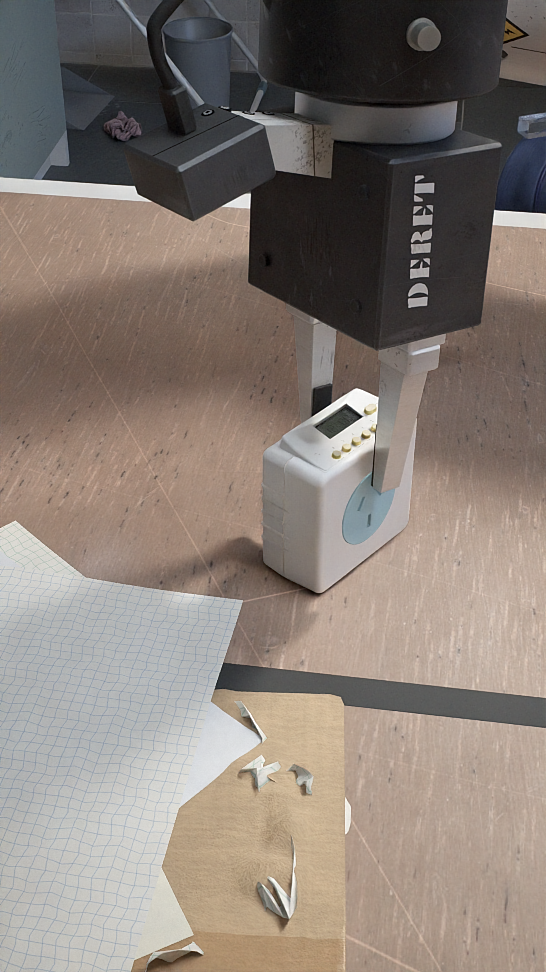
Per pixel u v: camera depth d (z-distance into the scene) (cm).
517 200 212.1
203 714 56.3
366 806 53.2
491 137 322.0
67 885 49.5
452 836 52.0
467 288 56.6
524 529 67.2
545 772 54.6
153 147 50.8
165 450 72.5
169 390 77.3
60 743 55.0
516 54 77.6
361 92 50.7
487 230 55.8
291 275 58.5
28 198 97.7
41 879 49.7
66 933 47.9
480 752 55.4
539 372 78.9
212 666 58.8
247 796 52.8
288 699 57.2
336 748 55.0
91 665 58.7
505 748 55.6
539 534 66.8
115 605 62.3
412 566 64.9
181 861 50.5
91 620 61.3
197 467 71.3
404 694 58.0
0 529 67.0
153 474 70.8
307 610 62.3
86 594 62.8
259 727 55.7
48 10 283.3
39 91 282.1
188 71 317.6
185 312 84.5
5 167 264.8
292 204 57.2
